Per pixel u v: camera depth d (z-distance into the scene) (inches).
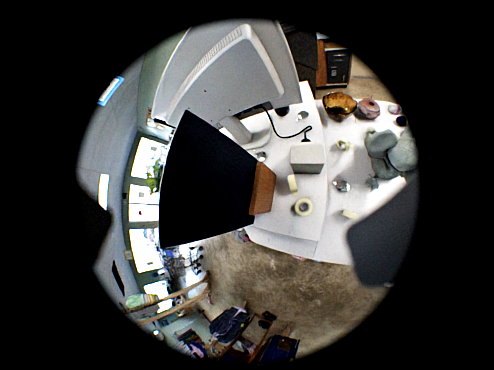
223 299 61.80
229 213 9.31
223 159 7.77
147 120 78.44
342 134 10.11
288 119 12.94
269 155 14.40
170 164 4.42
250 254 53.28
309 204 10.04
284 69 4.42
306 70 15.84
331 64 15.79
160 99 6.79
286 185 12.56
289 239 13.79
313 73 17.19
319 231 9.50
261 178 9.44
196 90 6.17
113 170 49.24
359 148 8.59
